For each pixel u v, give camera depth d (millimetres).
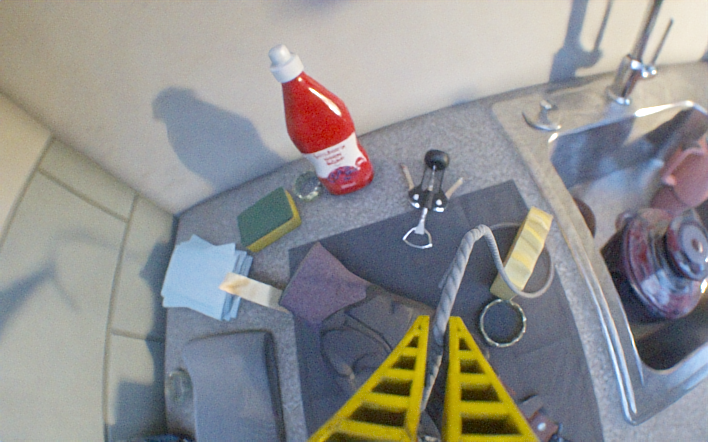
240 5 223
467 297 278
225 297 351
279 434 265
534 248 216
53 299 233
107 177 370
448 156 333
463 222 315
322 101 255
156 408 334
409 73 342
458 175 345
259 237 375
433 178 339
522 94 366
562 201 278
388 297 263
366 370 242
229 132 379
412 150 387
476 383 58
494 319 258
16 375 147
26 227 211
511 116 353
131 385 310
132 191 424
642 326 289
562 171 391
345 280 270
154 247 452
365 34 283
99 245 333
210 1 209
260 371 295
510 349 239
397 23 273
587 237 250
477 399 60
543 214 228
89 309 287
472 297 276
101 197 352
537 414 196
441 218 328
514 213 297
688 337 177
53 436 158
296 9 242
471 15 264
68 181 289
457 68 338
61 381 204
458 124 381
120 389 288
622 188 390
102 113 276
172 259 424
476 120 373
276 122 383
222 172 451
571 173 398
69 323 247
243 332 336
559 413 191
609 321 205
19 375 151
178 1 196
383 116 408
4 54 128
